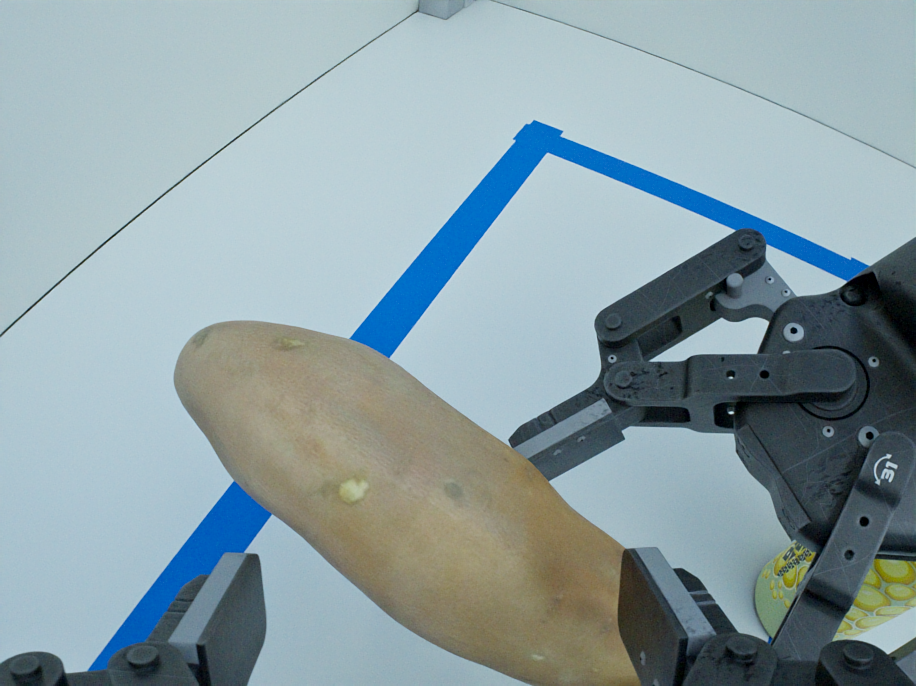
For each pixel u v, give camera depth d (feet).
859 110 1.973
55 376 1.216
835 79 1.949
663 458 1.229
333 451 0.500
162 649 0.317
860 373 0.545
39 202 1.224
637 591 0.421
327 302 1.393
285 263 1.452
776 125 2.023
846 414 0.535
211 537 1.057
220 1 1.427
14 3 0.965
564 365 1.345
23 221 1.205
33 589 0.958
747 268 0.634
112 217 1.437
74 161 1.264
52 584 0.969
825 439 0.534
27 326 1.282
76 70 1.162
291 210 1.560
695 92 2.089
